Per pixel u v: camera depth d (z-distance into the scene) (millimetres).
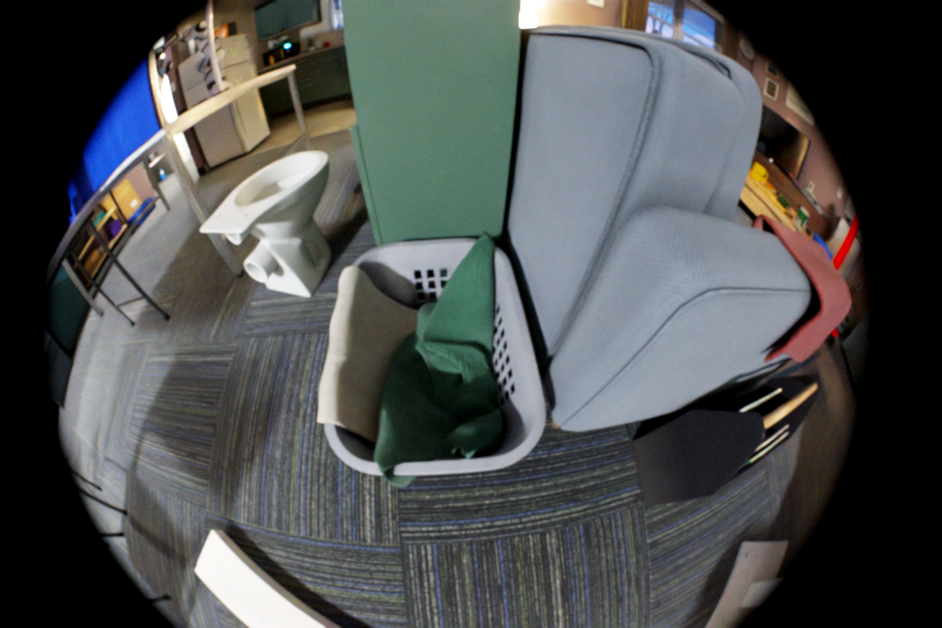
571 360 442
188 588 321
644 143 217
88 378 674
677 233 222
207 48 628
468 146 567
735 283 194
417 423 553
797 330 233
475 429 497
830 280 181
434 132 533
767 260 207
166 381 740
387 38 344
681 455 460
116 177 419
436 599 459
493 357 728
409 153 570
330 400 464
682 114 169
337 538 535
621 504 570
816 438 500
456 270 697
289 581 447
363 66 387
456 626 414
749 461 320
